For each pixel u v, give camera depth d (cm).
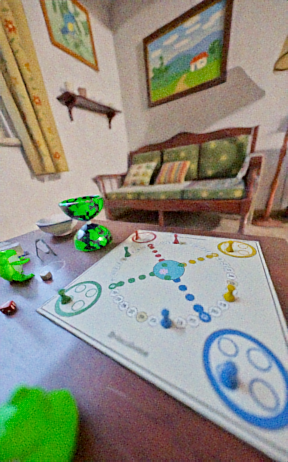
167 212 221.2
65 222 53.6
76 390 15.3
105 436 12.4
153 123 184.2
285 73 119.5
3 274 31.1
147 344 18.1
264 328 18.2
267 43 117.5
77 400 14.6
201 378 14.7
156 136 189.2
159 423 12.7
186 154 166.8
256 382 14.0
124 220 208.6
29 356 18.8
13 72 86.9
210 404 13.0
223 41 126.6
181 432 12.2
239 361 15.6
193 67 143.5
